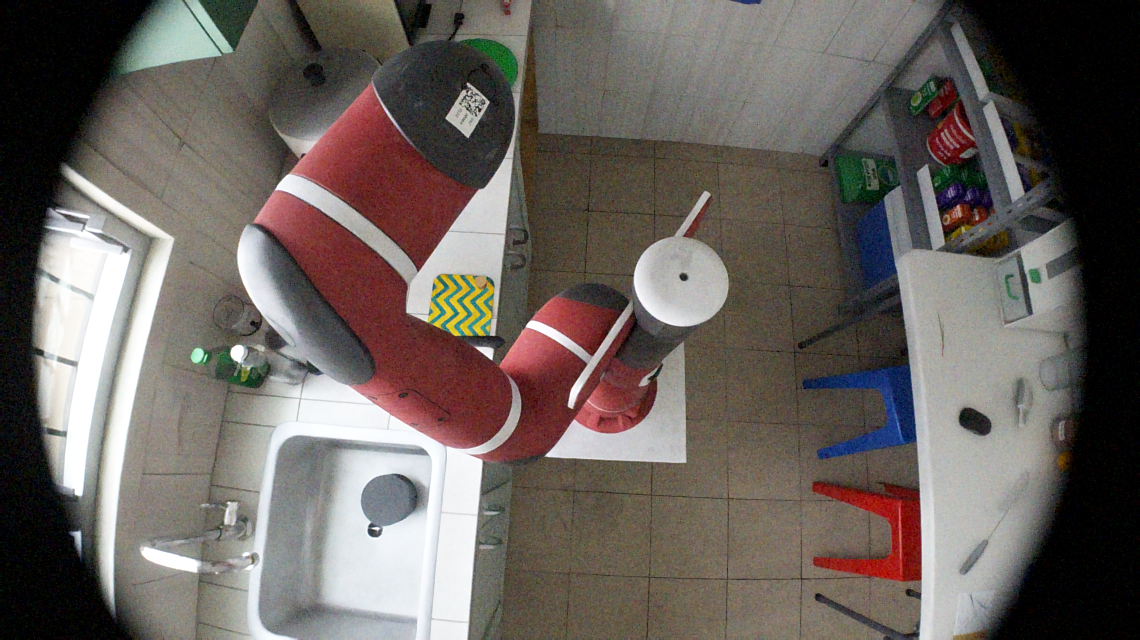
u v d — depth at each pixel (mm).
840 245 2017
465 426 441
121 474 649
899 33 1412
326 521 1028
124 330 708
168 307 751
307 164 262
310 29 1111
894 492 1675
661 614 1634
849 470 1766
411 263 294
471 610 854
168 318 753
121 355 700
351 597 986
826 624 1616
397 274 286
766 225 2038
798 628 1615
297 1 964
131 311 720
